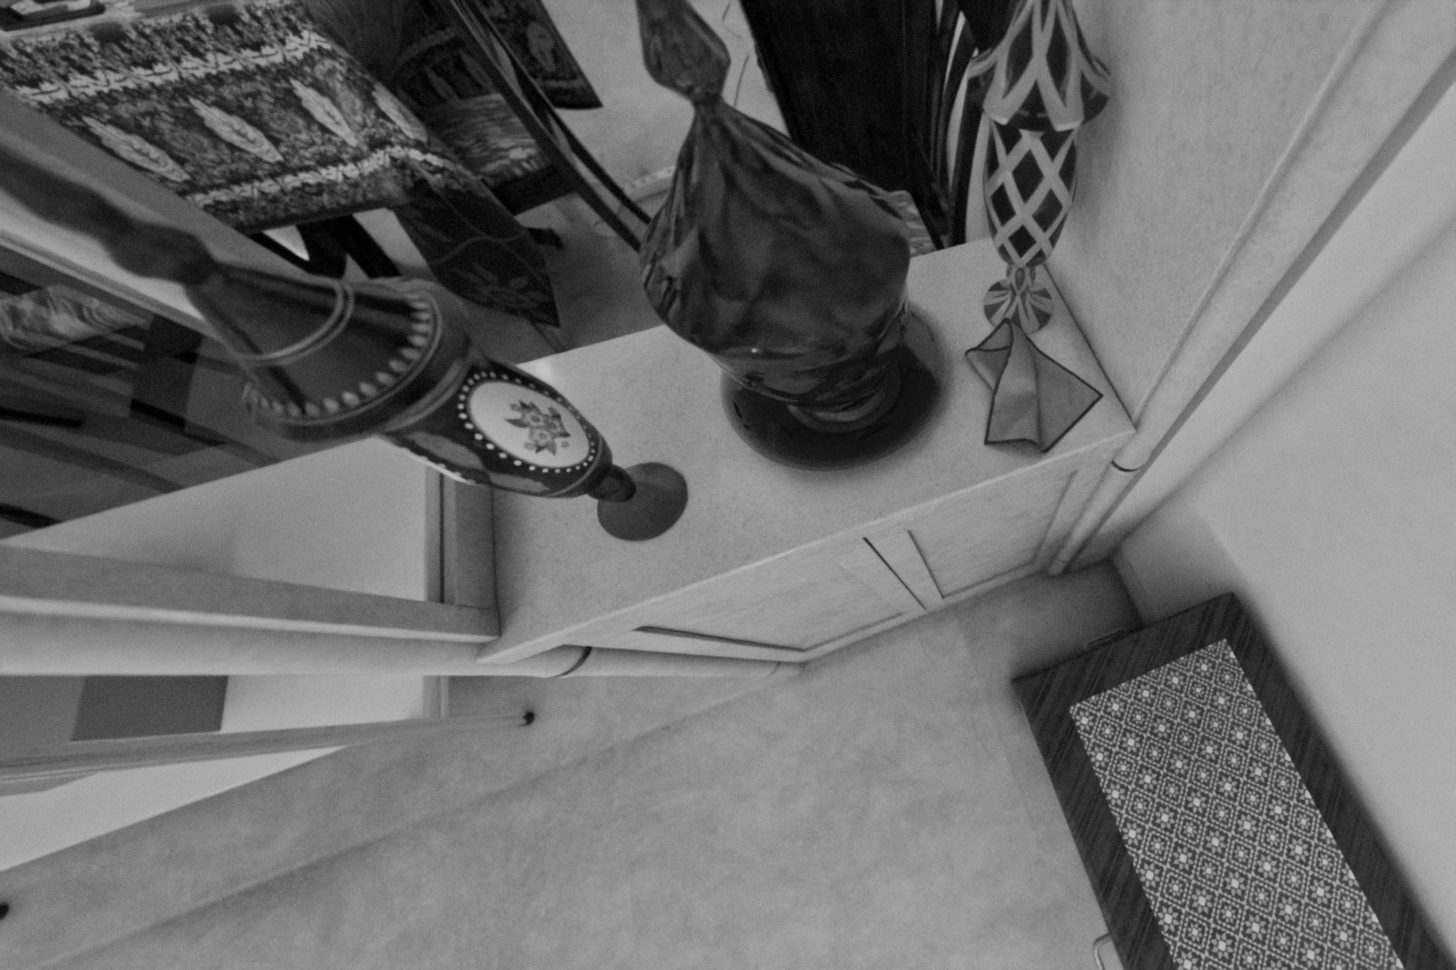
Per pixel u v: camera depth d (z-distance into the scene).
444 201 1.008
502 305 1.221
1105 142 0.385
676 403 0.497
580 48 1.959
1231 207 0.291
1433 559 0.445
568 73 1.555
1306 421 0.527
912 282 0.560
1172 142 0.318
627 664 0.581
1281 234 0.284
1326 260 0.326
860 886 1.002
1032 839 1.038
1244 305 0.337
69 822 0.815
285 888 0.978
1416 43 0.198
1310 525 0.574
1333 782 0.635
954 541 0.693
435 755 1.067
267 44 0.753
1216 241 0.312
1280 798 0.625
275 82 0.789
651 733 1.092
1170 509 0.884
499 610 0.421
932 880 1.008
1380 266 0.364
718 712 1.111
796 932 0.973
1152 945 0.570
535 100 1.170
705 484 0.466
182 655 0.260
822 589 0.662
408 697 0.894
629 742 1.085
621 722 1.099
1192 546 0.855
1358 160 0.243
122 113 0.761
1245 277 0.317
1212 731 0.651
